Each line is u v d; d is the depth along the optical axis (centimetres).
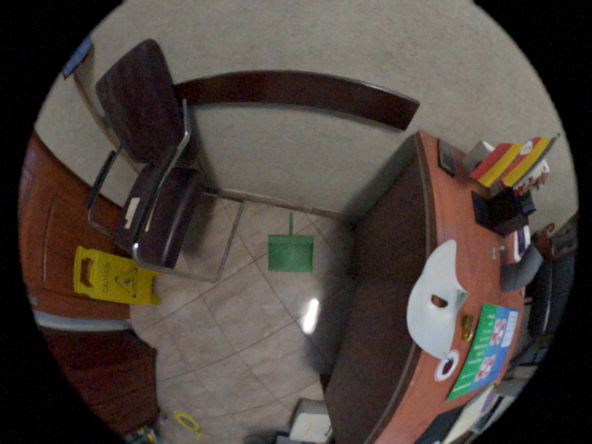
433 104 27.1
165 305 84.6
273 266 95.5
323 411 54.2
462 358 15.6
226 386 67.9
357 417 23.2
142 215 33.6
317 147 55.3
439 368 15.9
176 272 52.5
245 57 28.0
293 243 100.0
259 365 75.1
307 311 87.2
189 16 13.2
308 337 81.9
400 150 45.4
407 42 16.3
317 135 50.2
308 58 27.2
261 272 94.7
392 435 10.4
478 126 24.0
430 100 26.5
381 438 10.5
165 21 11.6
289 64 29.4
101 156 51.0
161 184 39.5
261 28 20.4
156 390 55.9
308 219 105.4
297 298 89.7
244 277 93.4
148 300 75.4
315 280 93.1
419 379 15.9
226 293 89.9
